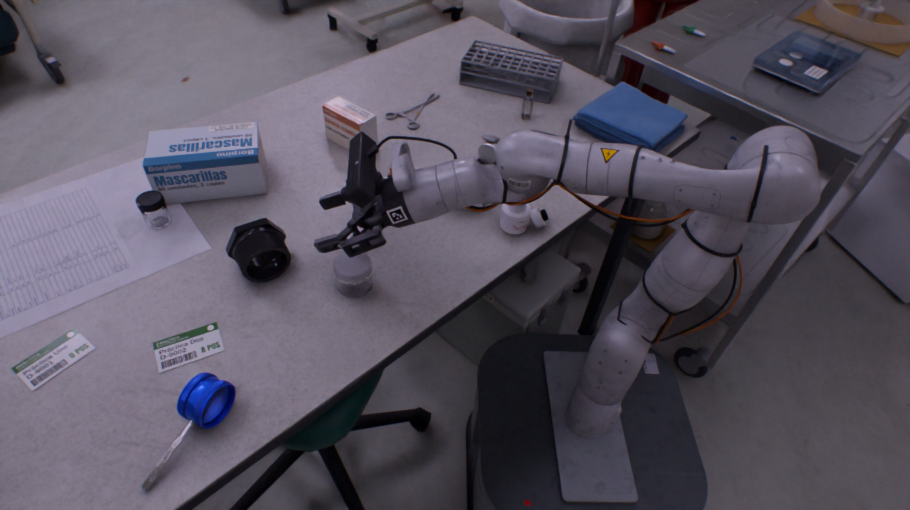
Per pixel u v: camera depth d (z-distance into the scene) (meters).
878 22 1.439
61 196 0.985
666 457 1.200
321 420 0.997
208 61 2.773
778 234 1.691
